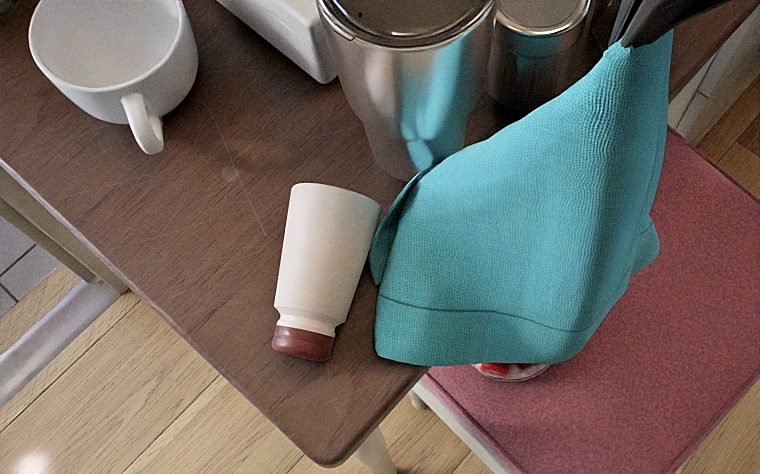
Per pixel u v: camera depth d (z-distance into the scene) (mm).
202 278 568
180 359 1322
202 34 637
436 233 538
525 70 563
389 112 472
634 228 522
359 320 557
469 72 453
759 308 863
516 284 543
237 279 568
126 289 1359
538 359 576
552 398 832
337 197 519
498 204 484
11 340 1334
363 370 546
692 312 863
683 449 823
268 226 581
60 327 1335
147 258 573
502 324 562
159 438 1279
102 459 1268
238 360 548
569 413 826
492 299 555
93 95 541
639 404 828
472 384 839
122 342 1333
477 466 1265
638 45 371
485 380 840
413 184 537
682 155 929
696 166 924
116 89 537
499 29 536
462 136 557
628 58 369
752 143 1458
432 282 542
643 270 885
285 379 543
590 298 524
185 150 602
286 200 588
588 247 482
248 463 1266
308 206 520
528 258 520
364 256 537
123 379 1312
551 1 593
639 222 529
